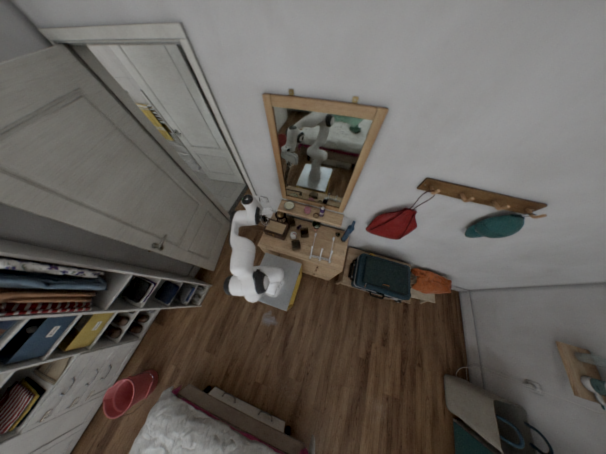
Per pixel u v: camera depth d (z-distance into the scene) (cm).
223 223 230.8
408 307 190.8
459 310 186.7
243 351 173.9
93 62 78.9
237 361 169.5
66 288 75.3
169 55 133.7
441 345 170.4
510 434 113.7
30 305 68.0
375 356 168.3
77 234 96.6
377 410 146.9
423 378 157.3
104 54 155.9
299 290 205.1
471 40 36.2
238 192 289.2
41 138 65.7
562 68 35.0
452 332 176.0
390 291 135.9
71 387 121.4
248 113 74.0
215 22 47.9
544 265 100.5
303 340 178.0
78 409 129.6
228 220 250.8
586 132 42.6
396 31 38.9
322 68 50.7
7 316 62.2
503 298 148.6
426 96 48.5
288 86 58.7
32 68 60.8
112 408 133.9
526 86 39.4
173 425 106.4
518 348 127.3
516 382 116.8
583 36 30.7
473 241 103.6
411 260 163.0
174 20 50.2
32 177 64.7
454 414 139.0
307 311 192.8
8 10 58.4
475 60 38.7
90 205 85.3
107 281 106.0
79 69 73.7
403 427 140.3
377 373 161.0
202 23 49.0
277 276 94.6
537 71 36.7
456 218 90.6
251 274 63.6
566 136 44.8
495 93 42.6
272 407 150.4
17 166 60.6
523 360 122.2
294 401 152.3
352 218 128.7
